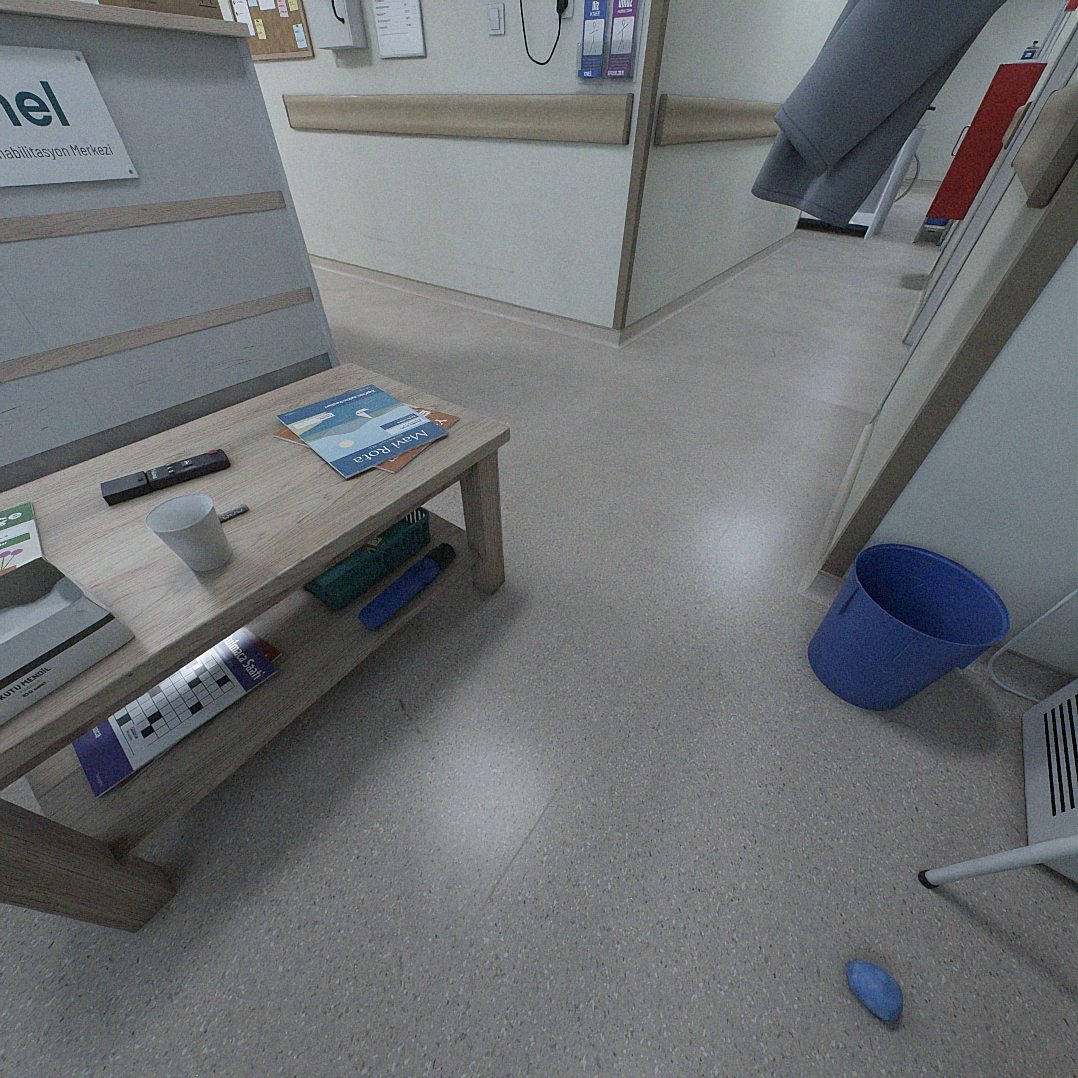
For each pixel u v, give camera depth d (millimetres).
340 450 790
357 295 2978
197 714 761
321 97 2598
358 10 2200
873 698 907
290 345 1932
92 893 586
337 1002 622
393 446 801
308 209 3204
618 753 869
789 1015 619
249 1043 594
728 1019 615
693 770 848
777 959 659
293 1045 593
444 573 1013
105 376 1499
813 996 632
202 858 739
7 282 1256
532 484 1492
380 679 975
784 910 700
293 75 2659
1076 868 698
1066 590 843
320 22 2278
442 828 774
